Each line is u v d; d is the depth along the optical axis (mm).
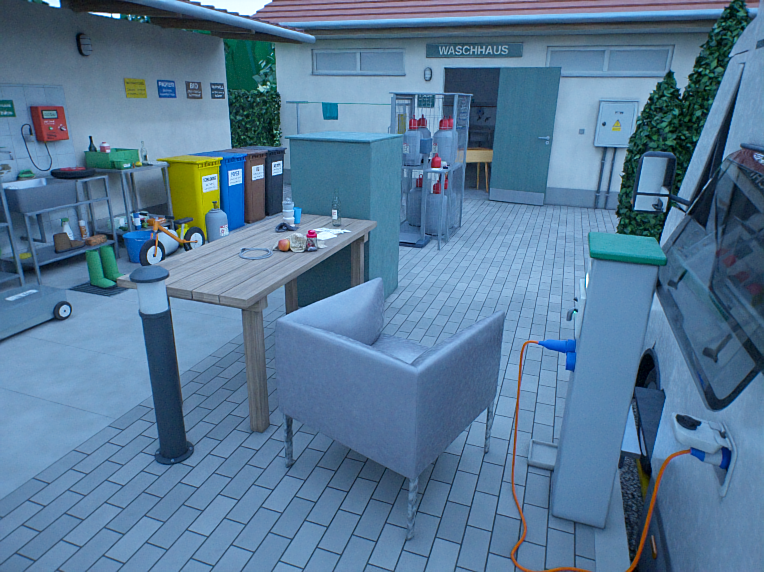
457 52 8044
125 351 3300
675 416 1534
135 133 5755
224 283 2323
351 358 1833
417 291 4436
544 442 2454
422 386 1701
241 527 1972
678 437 1475
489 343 2093
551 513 2069
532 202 8216
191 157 5769
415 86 8439
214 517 2016
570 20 6878
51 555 1836
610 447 1875
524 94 7814
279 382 2127
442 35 7908
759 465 1266
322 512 2051
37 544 1879
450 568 1817
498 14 7288
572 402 1871
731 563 1349
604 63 7503
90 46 4992
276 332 2064
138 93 5717
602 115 7508
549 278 4832
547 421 2666
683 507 1804
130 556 1838
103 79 5276
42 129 4618
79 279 4556
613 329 1739
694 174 2911
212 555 1849
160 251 4833
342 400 1908
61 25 4778
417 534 1956
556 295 4410
